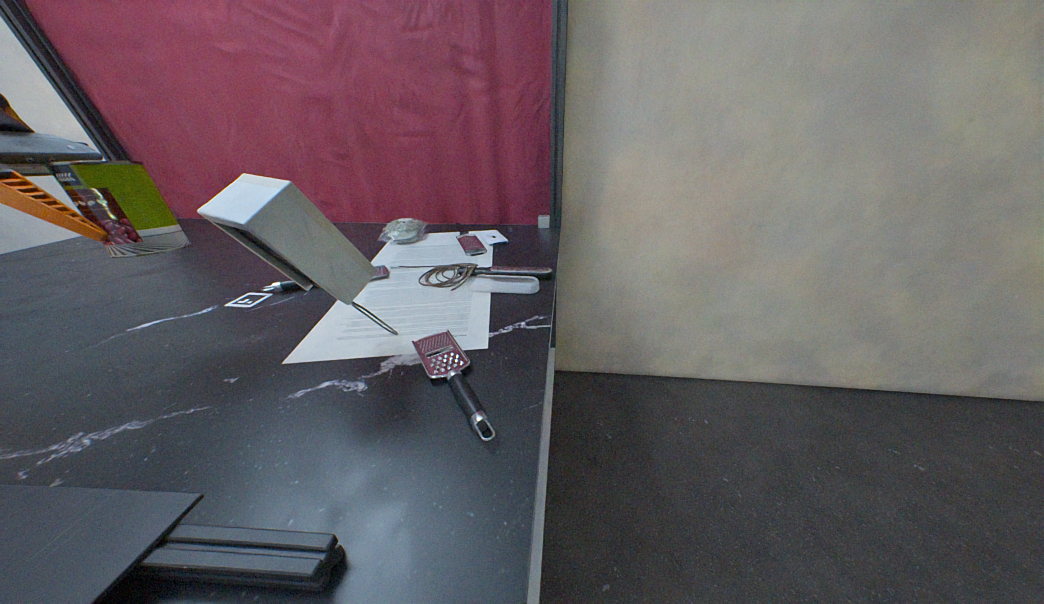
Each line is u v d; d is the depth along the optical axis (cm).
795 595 89.8
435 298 73.6
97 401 50.7
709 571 93.7
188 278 86.6
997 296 122.2
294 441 42.7
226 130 116.2
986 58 92.0
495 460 39.1
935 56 92.3
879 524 103.9
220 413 47.4
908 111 98.2
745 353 145.1
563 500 109.9
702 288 131.5
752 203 113.7
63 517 33.0
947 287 122.1
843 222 114.2
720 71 96.9
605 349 152.5
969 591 91.6
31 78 120.6
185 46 105.2
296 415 46.4
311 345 60.1
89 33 107.4
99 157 49.6
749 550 97.8
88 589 28.1
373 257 96.1
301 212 38.9
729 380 154.4
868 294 126.1
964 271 118.9
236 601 29.6
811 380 148.6
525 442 41.0
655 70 98.1
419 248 101.4
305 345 60.2
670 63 97.0
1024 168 103.0
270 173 121.4
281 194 36.8
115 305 75.4
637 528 102.5
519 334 60.7
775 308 132.7
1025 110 96.6
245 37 101.9
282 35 100.1
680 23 92.7
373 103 106.1
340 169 117.4
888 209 111.1
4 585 28.9
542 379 50.3
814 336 137.3
